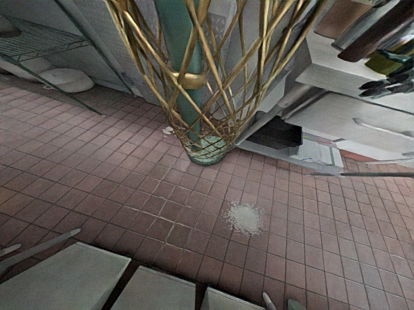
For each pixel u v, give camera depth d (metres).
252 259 0.646
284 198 0.862
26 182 0.701
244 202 0.807
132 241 0.620
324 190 0.944
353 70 0.197
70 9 0.605
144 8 0.458
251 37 0.491
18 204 0.640
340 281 0.645
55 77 0.890
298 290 0.603
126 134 0.982
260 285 0.594
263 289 0.588
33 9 0.668
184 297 0.434
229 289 0.572
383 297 0.633
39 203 0.655
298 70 0.233
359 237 0.784
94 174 0.776
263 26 0.097
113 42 0.649
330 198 0.915
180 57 0.161
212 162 0.797
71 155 0.825
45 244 0.477
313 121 0.327
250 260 0.643
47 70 0.946
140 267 0.500
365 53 0.205
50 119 0.963
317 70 0.199
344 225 0.814
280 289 0.596
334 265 0.681
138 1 0.443
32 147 0.819
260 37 0.105
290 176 0.973
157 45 0.212
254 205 0.806
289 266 0.651
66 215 0.644
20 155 0.779
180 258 0.610
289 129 0.806
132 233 0.638
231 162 0.971
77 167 0.786
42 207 0.647
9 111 0.952
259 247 0.680
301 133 0.676
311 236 0.748
